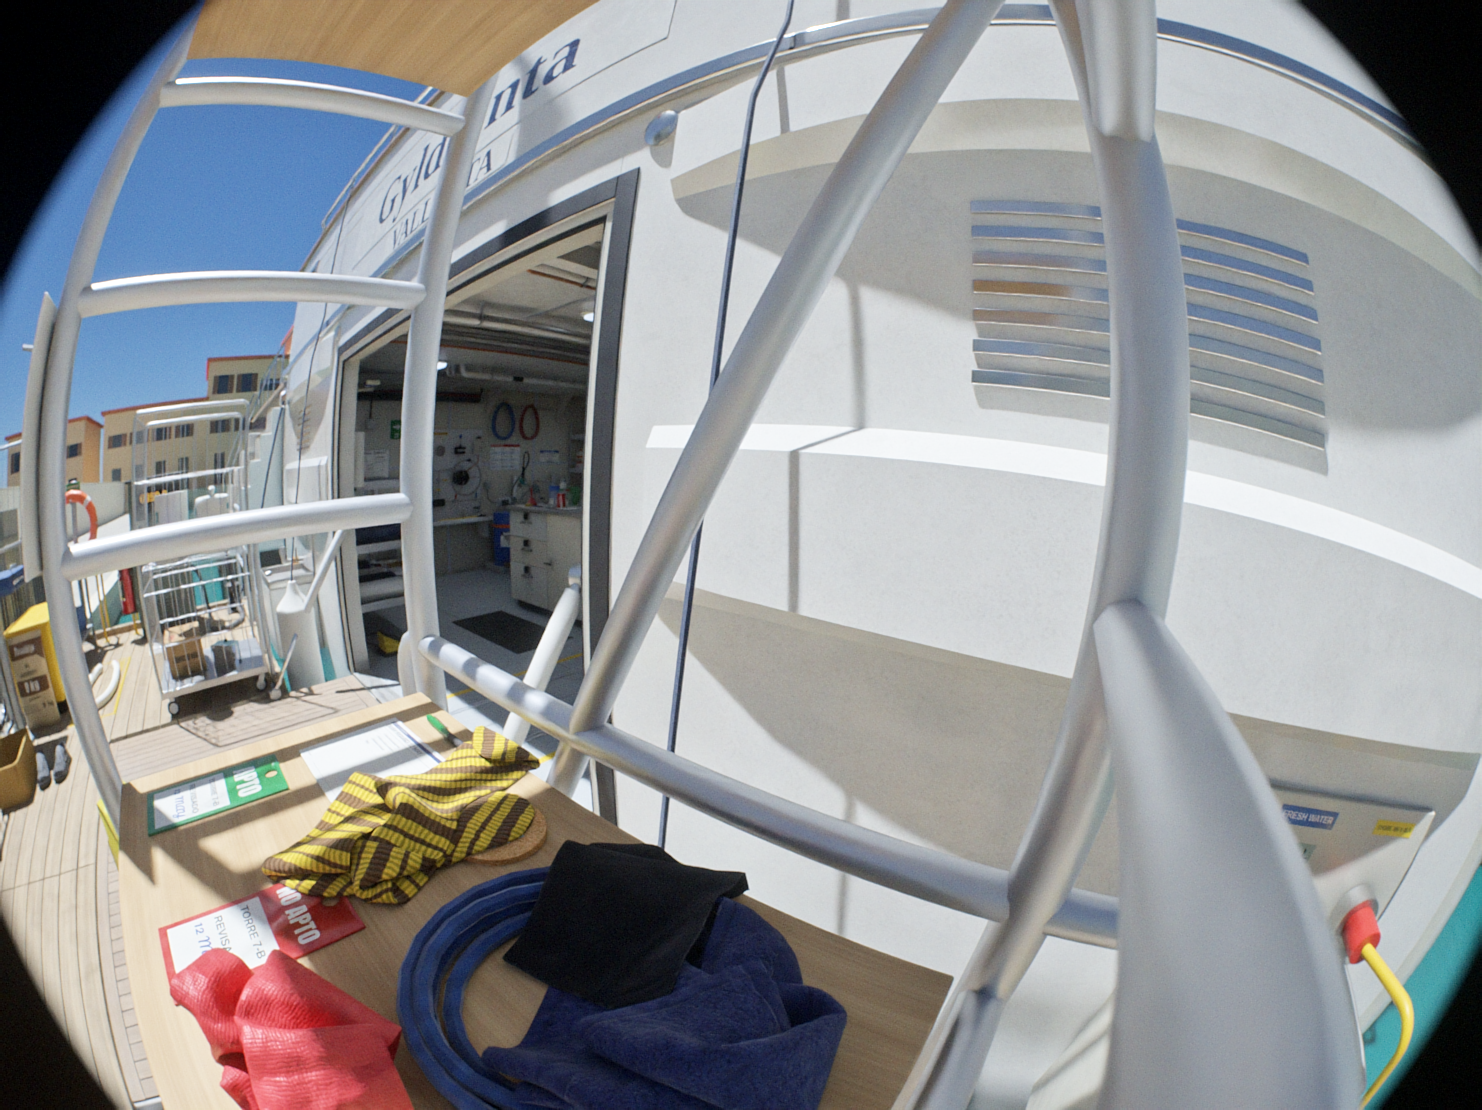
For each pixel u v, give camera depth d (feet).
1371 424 1.162
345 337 7.305
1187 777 0.246
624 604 1.387
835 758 3.213
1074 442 2.191
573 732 1.624
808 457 2.723
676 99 2.949
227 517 1.359
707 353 3.210
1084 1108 1.552
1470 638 0.698
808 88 2.209
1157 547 0.702
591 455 3.887
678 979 0.877
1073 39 0.494
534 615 13.966
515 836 1.353
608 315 3.584
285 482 10.787
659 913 1.083
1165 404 0.649
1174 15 0.868
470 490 18.111
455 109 4.763
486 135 4.325
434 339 1.957
